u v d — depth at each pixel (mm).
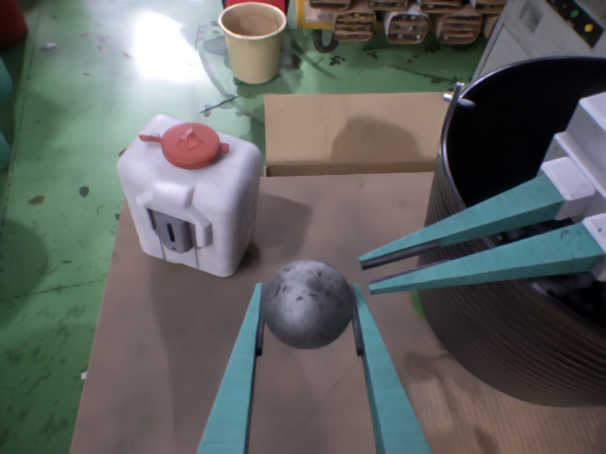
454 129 412
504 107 448
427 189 609
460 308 375
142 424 413
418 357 465
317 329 135
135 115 1776
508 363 365
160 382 437
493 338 352
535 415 435
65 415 1097
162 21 2205
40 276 1324
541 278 526
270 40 1741
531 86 440
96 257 1372
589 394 336
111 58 1998
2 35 1949
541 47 1230
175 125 392
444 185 331
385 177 619
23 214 1457
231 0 2140
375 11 1967
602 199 154
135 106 1809
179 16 2241
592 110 155
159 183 373
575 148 165
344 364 457
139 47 2061
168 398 428
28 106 1777
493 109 443
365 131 893
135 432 409
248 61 1803
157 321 475
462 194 530
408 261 537
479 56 2154
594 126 154
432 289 427
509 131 477
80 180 1557
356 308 153
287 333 137
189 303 489
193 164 372
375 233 560
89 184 1548
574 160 163
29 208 1473
